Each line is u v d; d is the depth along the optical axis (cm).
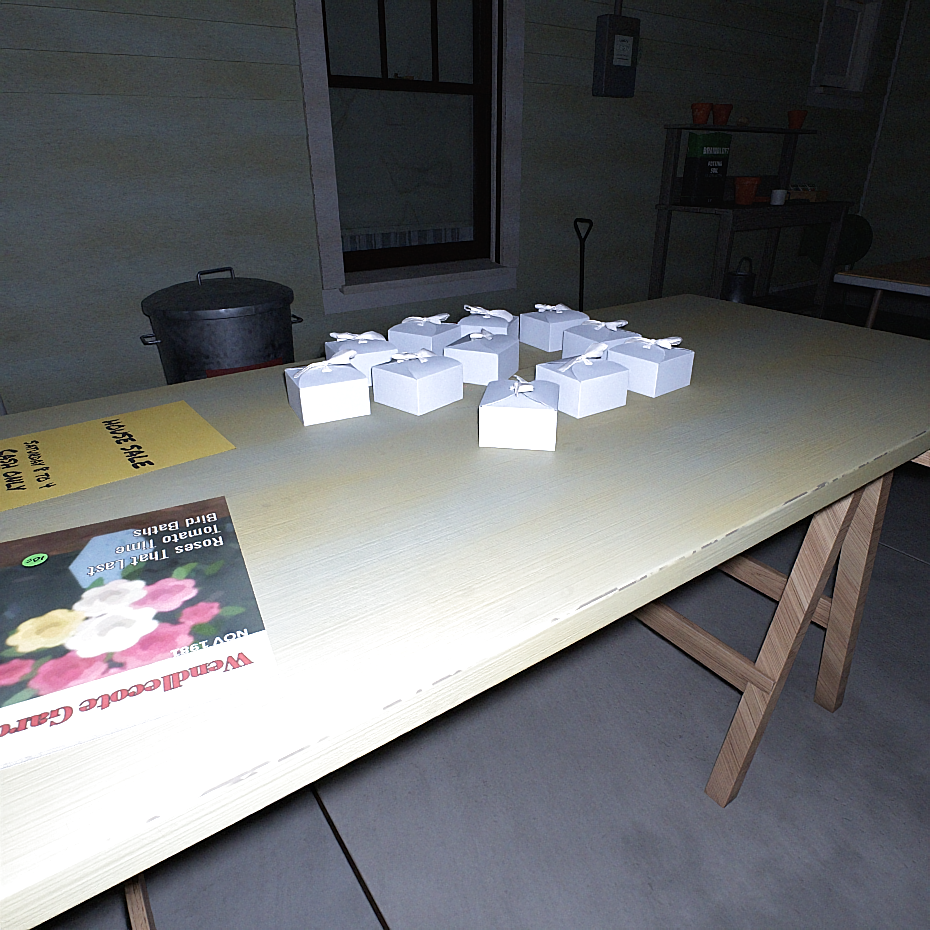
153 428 80.5
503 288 316.2
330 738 37.6
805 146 414.2
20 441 77.1
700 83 340.4
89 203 205.8
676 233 372.8
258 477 67.9
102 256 213.8
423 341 102.2
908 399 88.6
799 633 101.8
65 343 216.4
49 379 217.5
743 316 135.9
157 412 85.7
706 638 113.9
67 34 187.2
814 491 64.8
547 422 72.0
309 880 102.1
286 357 215.3
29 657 42.6
